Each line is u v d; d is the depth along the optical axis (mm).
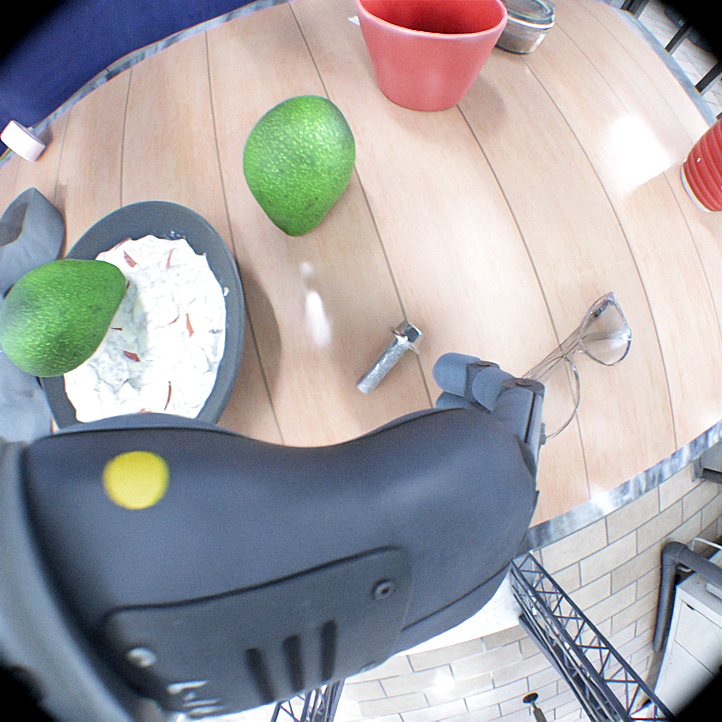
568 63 243
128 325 206
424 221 240
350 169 184
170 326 208
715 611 529
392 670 937
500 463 54
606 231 234
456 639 764
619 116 238
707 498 904
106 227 204
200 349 207
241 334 190
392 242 240
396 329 218
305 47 254
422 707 920
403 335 214
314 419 237
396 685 932
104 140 260
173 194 251
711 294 226
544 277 234
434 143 243
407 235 240
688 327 226
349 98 248
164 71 262
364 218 242
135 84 264
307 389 238
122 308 208
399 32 151
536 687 900
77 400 207
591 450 227
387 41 165
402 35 153
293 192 175
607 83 240
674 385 225
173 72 261
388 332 237
